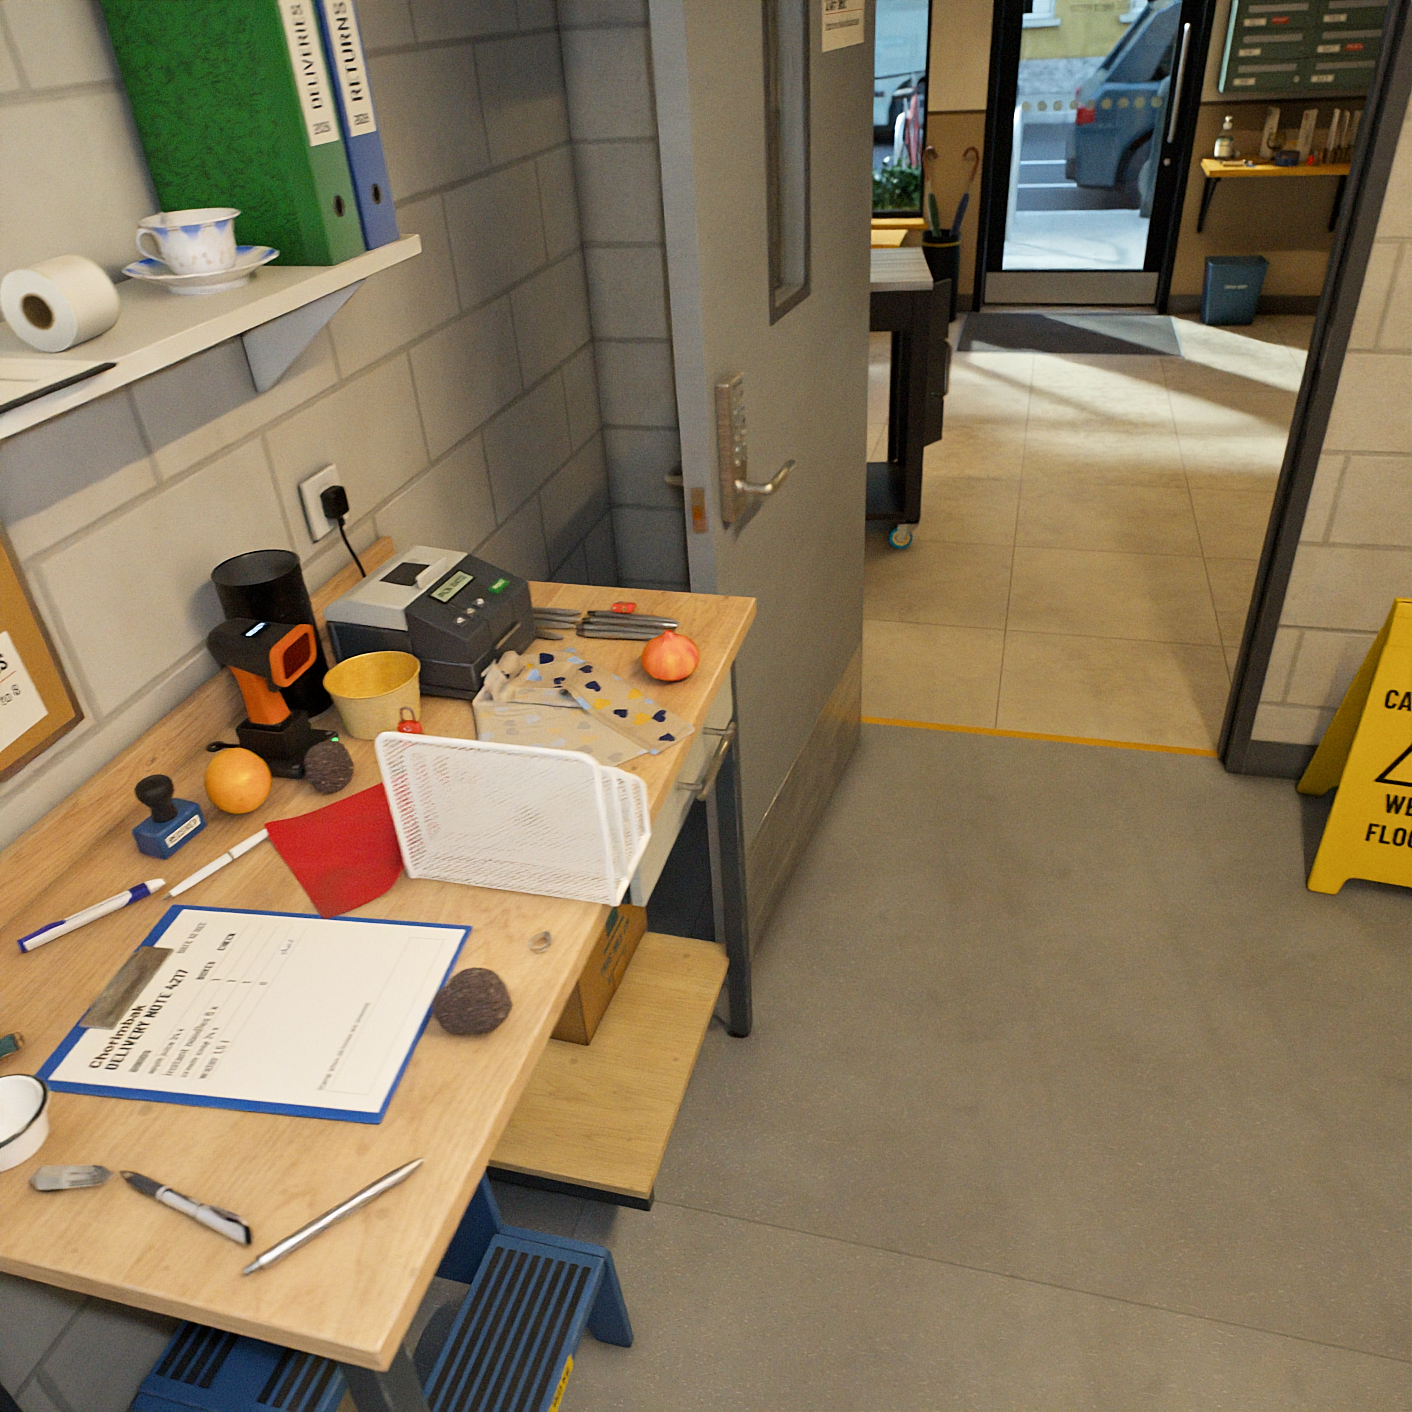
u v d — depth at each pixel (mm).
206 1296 800
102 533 1238
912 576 3697
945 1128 1929
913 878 2464
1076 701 3020
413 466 1853
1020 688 3089
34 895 1172
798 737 2339
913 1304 1678
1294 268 5965
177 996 1039
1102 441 4641
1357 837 2304
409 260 1783
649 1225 1807
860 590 2671
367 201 1287
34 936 1102
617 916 1914
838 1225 1790
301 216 1215
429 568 1458
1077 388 5234
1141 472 4339
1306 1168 1831
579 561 2600
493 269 2057
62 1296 1291
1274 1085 1968
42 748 1166
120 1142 913
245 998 1032
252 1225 844
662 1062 1818
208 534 1400
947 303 4085
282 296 1147
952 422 4933
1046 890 2411
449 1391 1389
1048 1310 1660
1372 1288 1664
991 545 3863
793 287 1922
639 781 1169
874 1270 1725
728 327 1619
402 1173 864
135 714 1311
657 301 2469
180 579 1360
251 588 1322
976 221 6235
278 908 1141
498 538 2183
